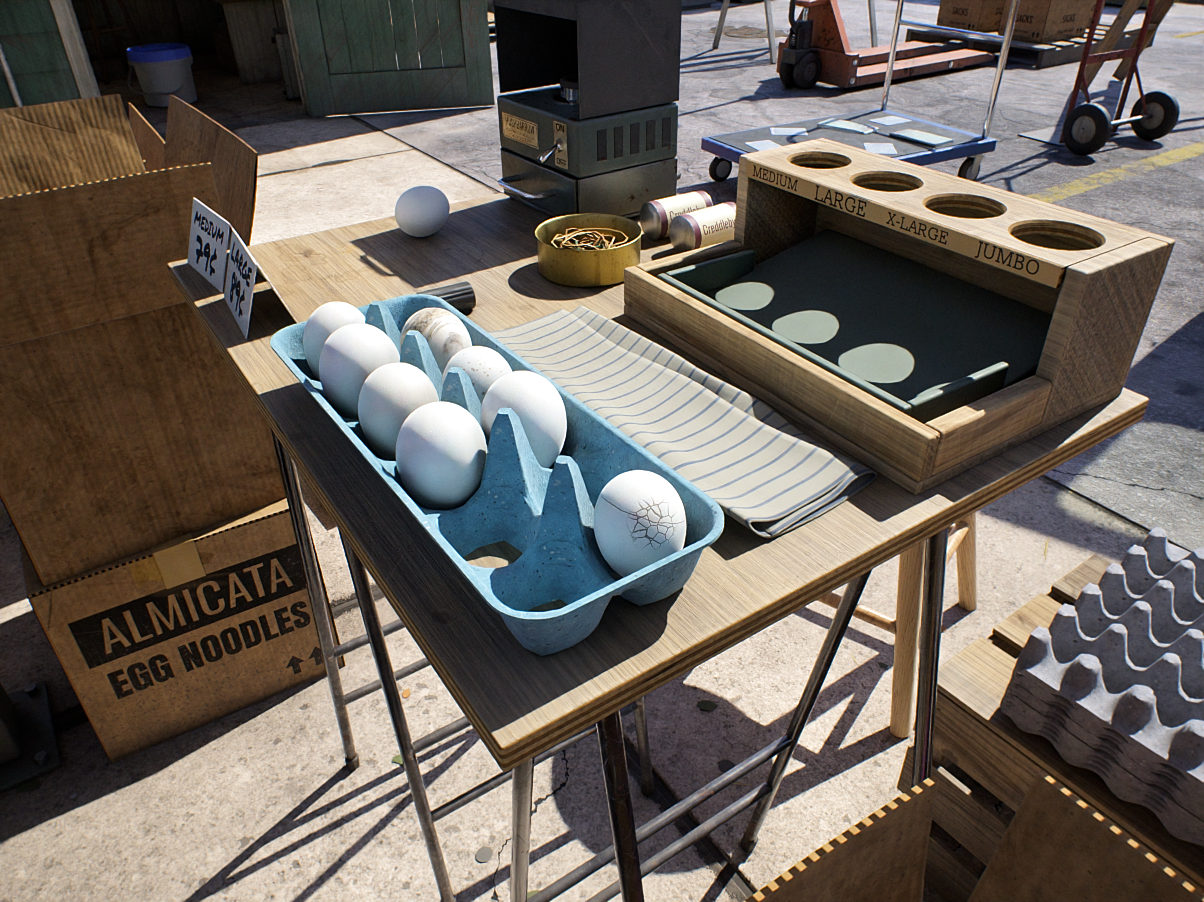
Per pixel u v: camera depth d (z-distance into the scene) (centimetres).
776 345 52.1
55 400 95.6
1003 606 142.7
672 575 37.7
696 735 122.5
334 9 410.1
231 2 478.5
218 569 114.8
